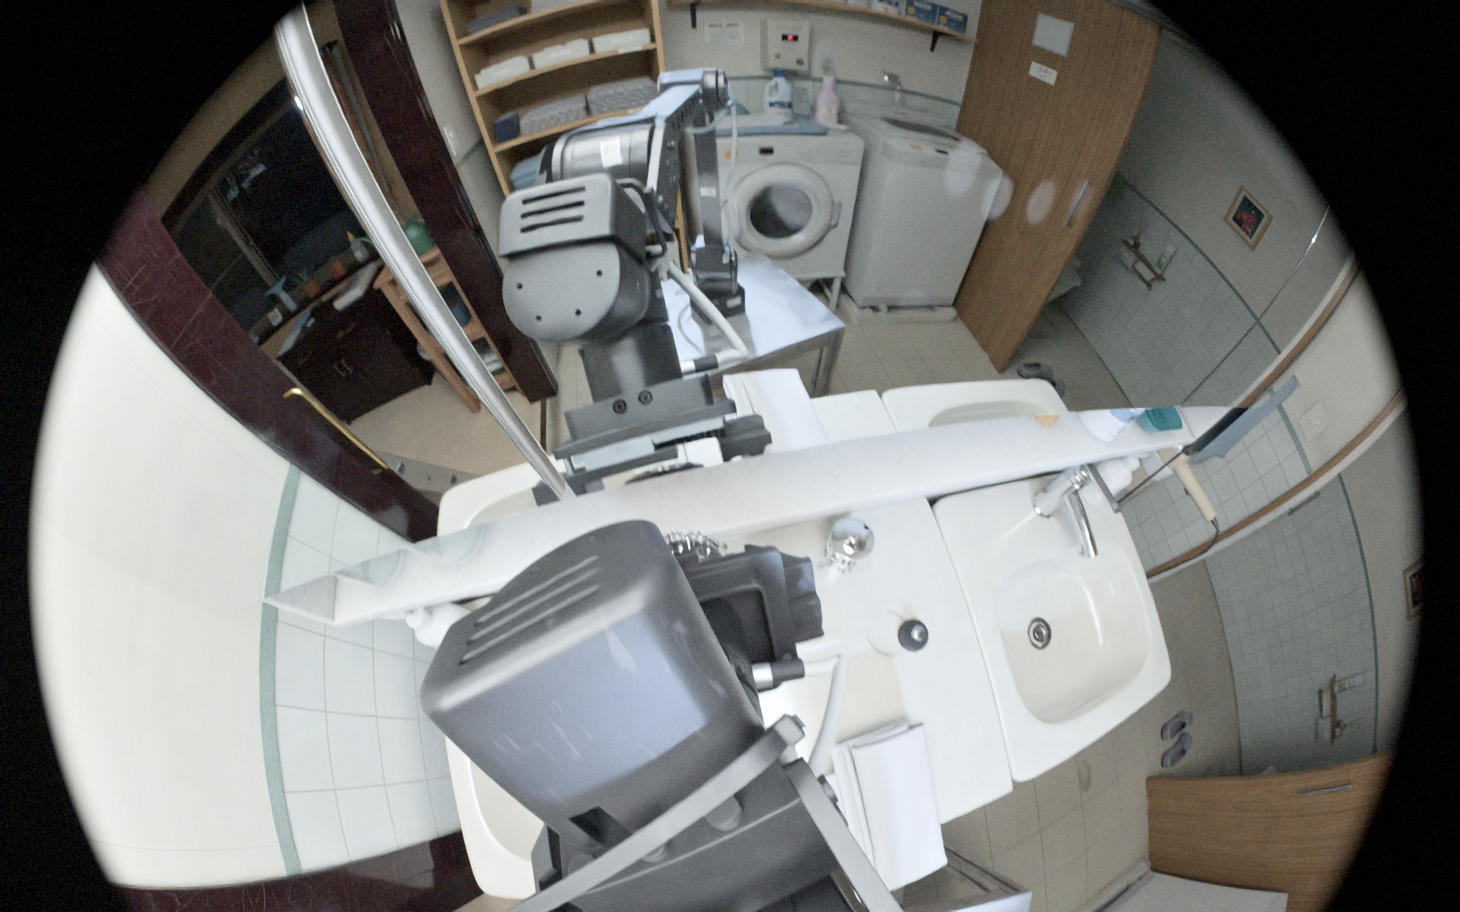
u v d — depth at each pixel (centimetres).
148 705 9.5
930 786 45.0
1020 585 71.1
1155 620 54.5
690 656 7.0
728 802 7.8
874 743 46.9
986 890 53.9
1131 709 49.7
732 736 7.9
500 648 6.3
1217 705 109.8
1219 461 70.1
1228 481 67.8
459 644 7.1
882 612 58.3
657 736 7.3
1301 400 29.7
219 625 21.7
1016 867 103.4
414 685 56.0
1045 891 97.5
